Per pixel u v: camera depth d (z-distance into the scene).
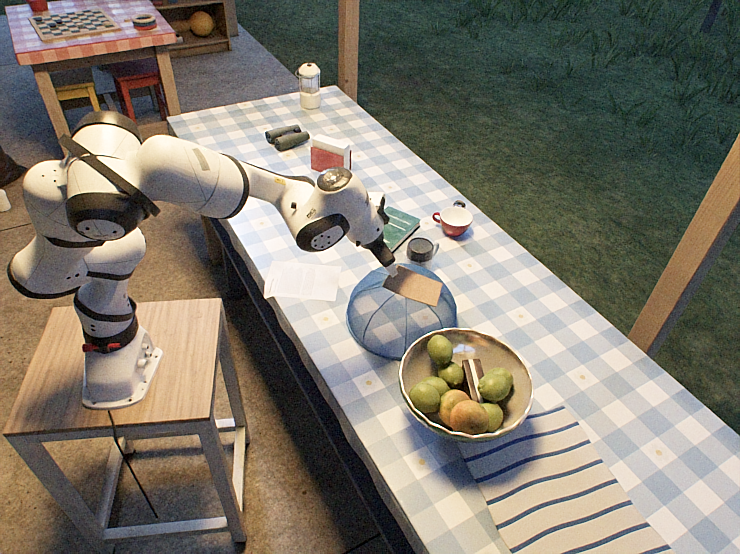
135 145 0.890
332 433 1.575
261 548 1.751
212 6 4.775
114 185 0.829
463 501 1.127
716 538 1.094
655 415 1.305
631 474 1.189
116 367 1.240
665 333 1.867
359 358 1.388
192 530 1.648
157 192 0.862
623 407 1.318
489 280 1.629
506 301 1.567
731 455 1.235
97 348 1.224
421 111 4.158
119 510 1.815
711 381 2.381
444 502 1.123
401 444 1.216
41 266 1.034
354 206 1.072
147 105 3.948
